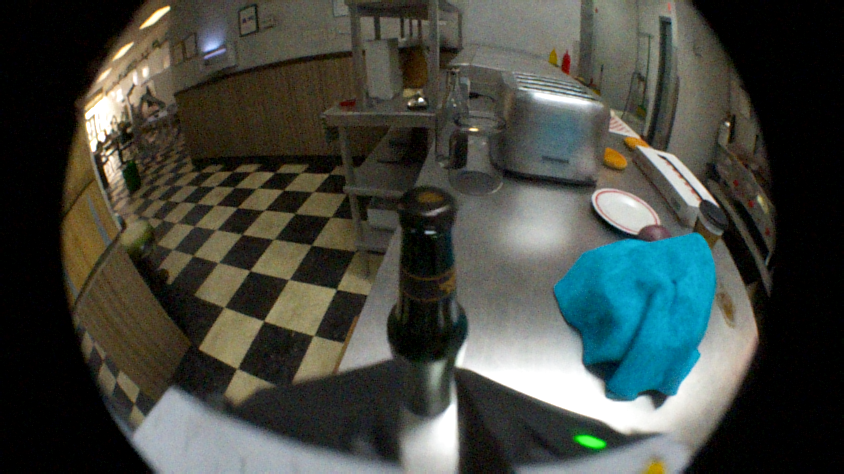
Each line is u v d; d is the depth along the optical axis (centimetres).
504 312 36.6
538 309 36.6
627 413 23.3
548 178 61.3
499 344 33.0
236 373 114.0
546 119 54.0
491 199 56.9
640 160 68.2
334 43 203.4
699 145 174.9
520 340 33.2
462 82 83.5
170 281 157.5
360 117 106.6
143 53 431.4
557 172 59.9
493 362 31.2
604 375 27.9
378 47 103.6
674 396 22.6
